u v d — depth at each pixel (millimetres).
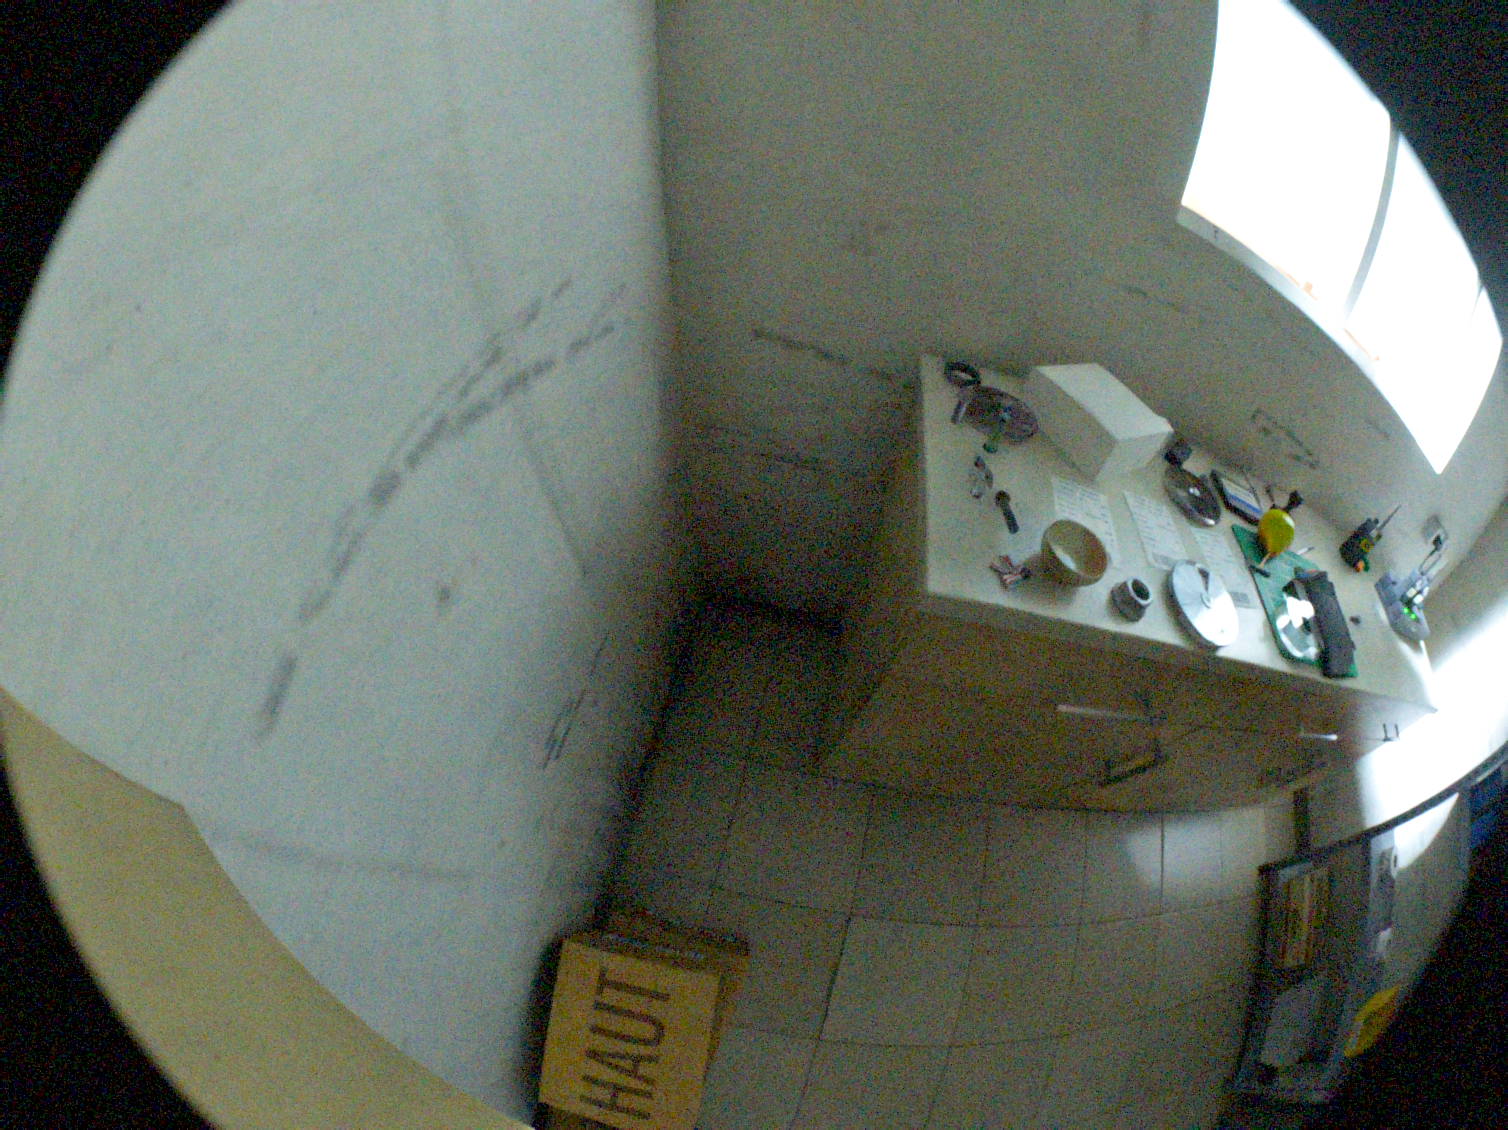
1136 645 340
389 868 269
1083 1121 396
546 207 312
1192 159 236
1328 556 415
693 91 371
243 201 75
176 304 66
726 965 669
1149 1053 480
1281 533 362
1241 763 542
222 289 91
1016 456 471
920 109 342
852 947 830
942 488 432
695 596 1218
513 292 321
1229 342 398
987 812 1012
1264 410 436
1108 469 444
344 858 221
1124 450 424
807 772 1090
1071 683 423
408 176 170
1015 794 868
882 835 992
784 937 849
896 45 278
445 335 267
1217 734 466
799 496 931
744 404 780
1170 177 275
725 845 979
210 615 129
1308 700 335
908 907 882
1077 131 291
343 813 227
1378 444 302
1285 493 514
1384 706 269
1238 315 359
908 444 653
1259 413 446
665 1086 414
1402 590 288
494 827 440
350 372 198
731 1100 588
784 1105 579
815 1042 687
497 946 435
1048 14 174
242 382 125
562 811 621
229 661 143
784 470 884
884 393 694
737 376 736
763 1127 538
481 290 284
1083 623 342
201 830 102
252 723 157
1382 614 335
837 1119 547
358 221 155
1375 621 327
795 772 1090
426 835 323
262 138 60
